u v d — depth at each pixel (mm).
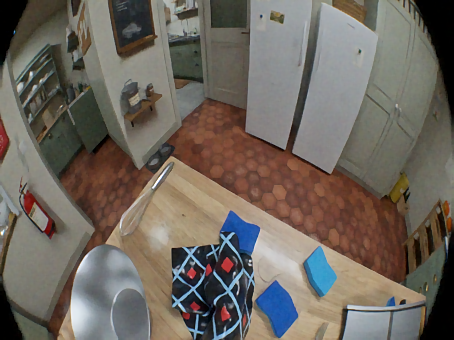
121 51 891
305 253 335
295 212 1252
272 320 235
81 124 1534
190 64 2986
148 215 423
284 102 1357
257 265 335
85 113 1553
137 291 289
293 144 1696
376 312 131
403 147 633
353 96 849
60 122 1418
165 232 391
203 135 1952
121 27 812
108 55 834
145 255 350
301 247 347
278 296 263
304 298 269
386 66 502
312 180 1449
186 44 2723
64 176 1691
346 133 1070
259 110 1590
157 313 266
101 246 240
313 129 1312
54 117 1285
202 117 2223
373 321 124
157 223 408
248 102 1614
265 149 1751
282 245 357
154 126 1673
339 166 1473
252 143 1820
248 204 437
